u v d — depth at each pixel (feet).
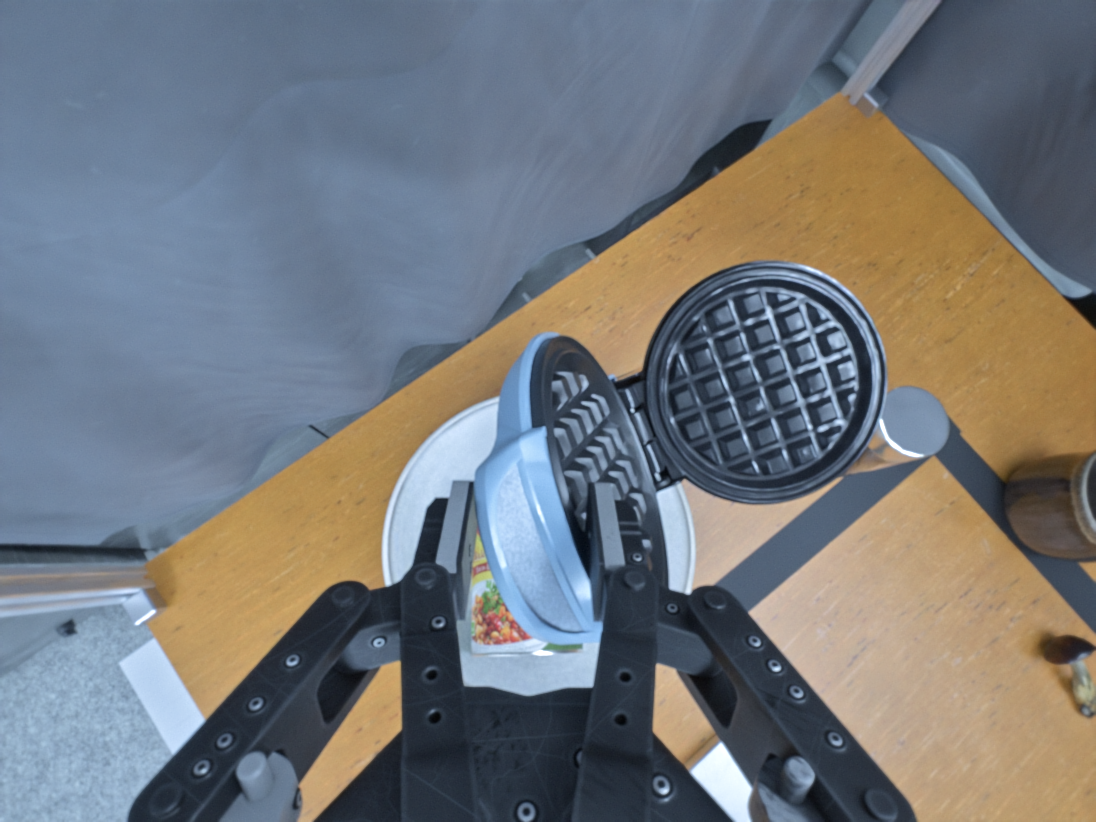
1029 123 1.710
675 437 0.982
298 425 1.572
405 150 0.882
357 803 0.332
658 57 1.162
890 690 1.532
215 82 0.650
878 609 1.579
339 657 0.460
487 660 1.395
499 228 1.344
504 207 1.296
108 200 0.642
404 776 0.318
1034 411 1.743
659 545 0.868
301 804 0.374
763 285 0.966
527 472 0.570
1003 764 1.508
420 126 0.846
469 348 1.678
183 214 0.714
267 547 1.518
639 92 1.233
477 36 0.821
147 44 0.559
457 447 1.499
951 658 1.561
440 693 0.369
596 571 0.514
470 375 1.659
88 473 1.071
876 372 0.965
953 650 1.566
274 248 0.882
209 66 0.634
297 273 0.968
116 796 3.785
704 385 0.972
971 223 1.882
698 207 1.832
